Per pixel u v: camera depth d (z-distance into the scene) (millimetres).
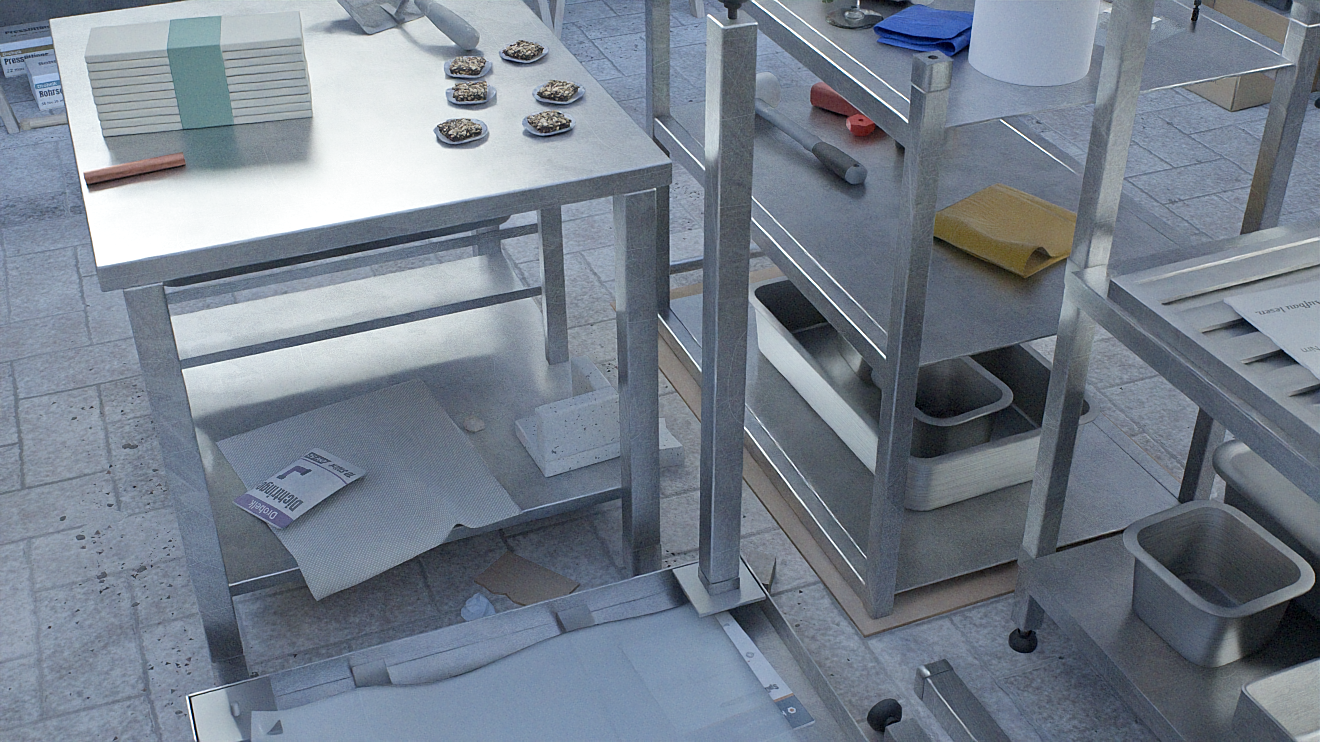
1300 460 1358
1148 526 1747
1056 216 2078
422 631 1983
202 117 1795
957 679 1852
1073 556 1856
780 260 2030
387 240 2078
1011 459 2128
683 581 1942
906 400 1805
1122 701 1876
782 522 2156
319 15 2105
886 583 1961
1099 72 1744
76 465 2284
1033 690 1892
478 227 2121
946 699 1825
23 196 3015
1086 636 1748
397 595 2041
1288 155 1830
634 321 1811
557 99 1850
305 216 1617
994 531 2084
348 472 1986
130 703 1880
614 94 3420
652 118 2376
